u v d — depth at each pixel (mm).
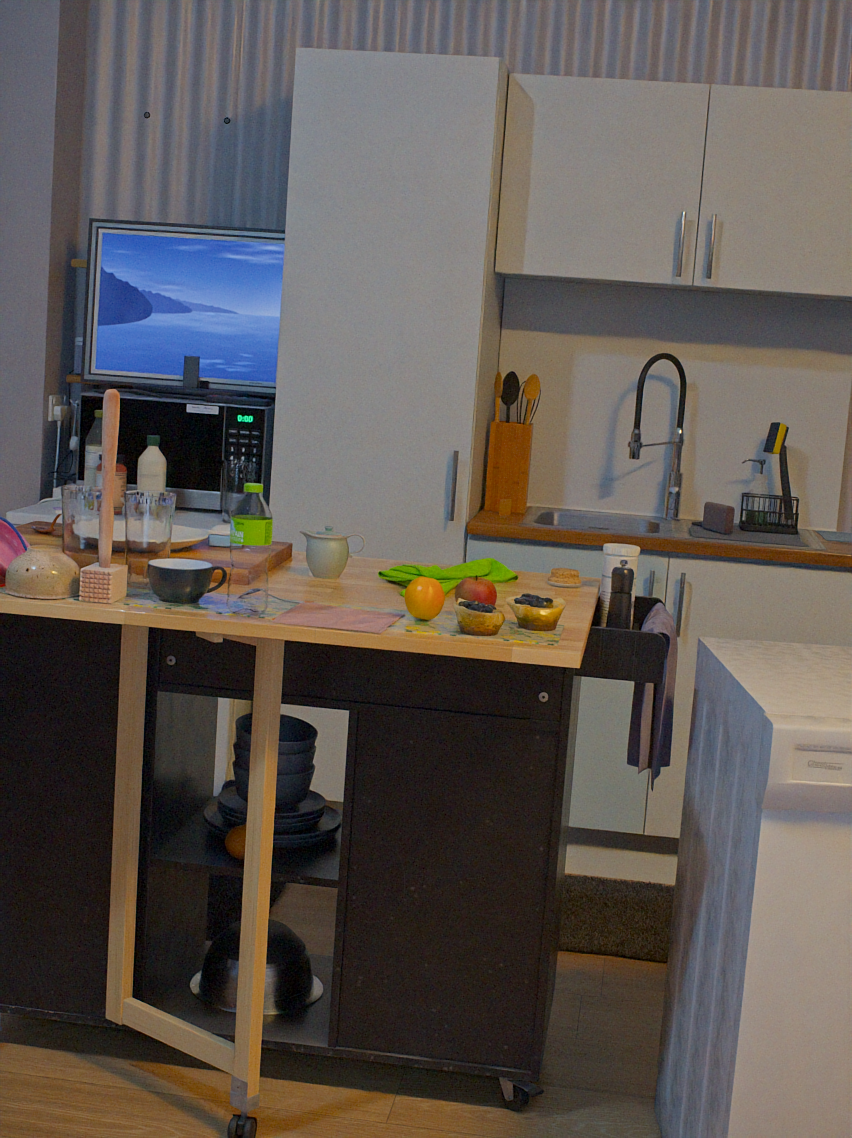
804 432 4529
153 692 2945
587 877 4260
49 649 2962
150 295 4542
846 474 4551
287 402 4216
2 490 4665
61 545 3028
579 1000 3516
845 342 4483
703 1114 2604
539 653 2504
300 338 4190
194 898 3331
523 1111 2994
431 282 4127
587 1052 3261
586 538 4134
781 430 4409
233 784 3349
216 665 2929
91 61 4682
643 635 2826
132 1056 3102
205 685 2937
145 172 4694
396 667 2885
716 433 4561
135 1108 2900
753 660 2733
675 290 4526
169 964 3185
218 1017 3082
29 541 3049
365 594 2911
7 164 4540
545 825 2890
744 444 4555
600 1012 3460
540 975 2917
